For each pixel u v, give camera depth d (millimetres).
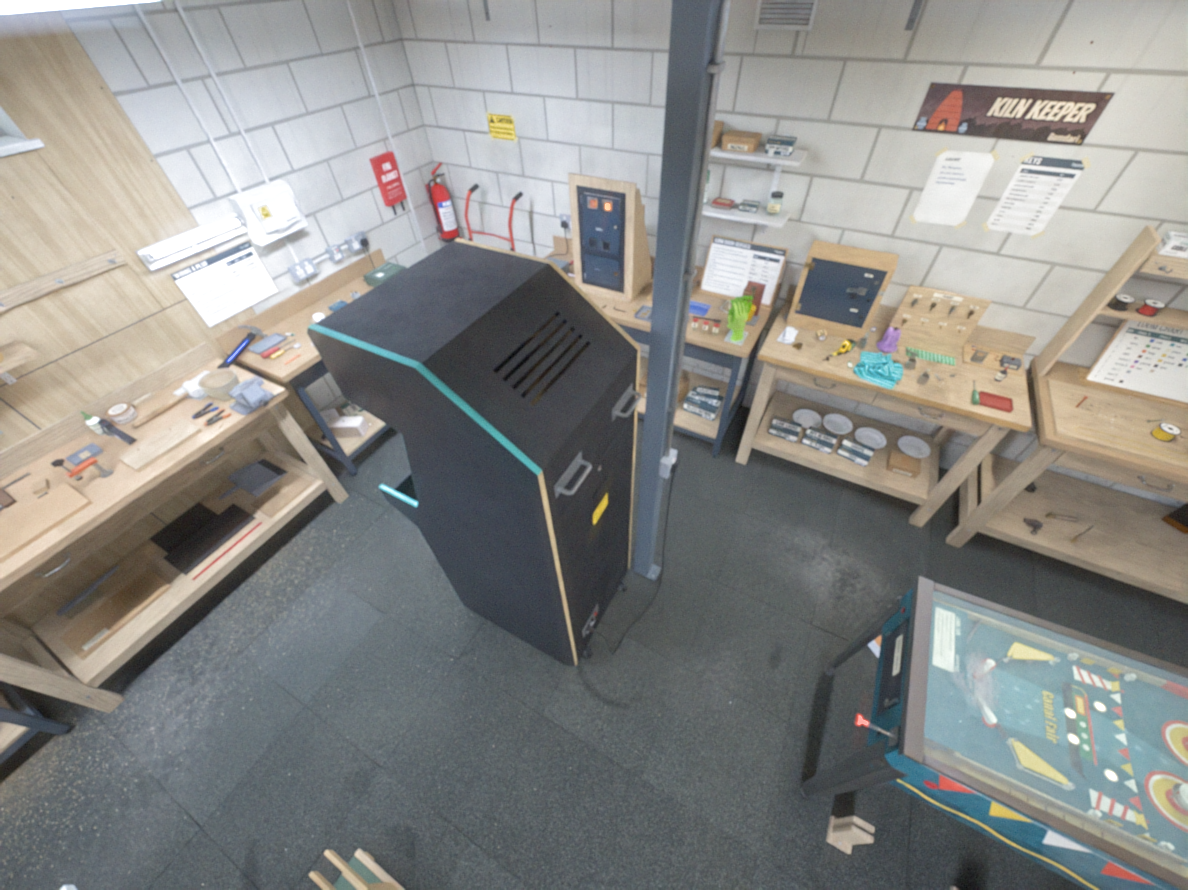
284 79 2394
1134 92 1659
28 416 1992
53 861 1809
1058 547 2348
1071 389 2138
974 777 1154
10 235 1786
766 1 1960
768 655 2250
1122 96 1678
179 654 2337
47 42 1712
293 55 2393
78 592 2338
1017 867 1717
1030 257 2098
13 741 1949
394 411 1239
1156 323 1908
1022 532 2412
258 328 2614
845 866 1733
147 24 1899
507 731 2064
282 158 2506
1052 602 2386
